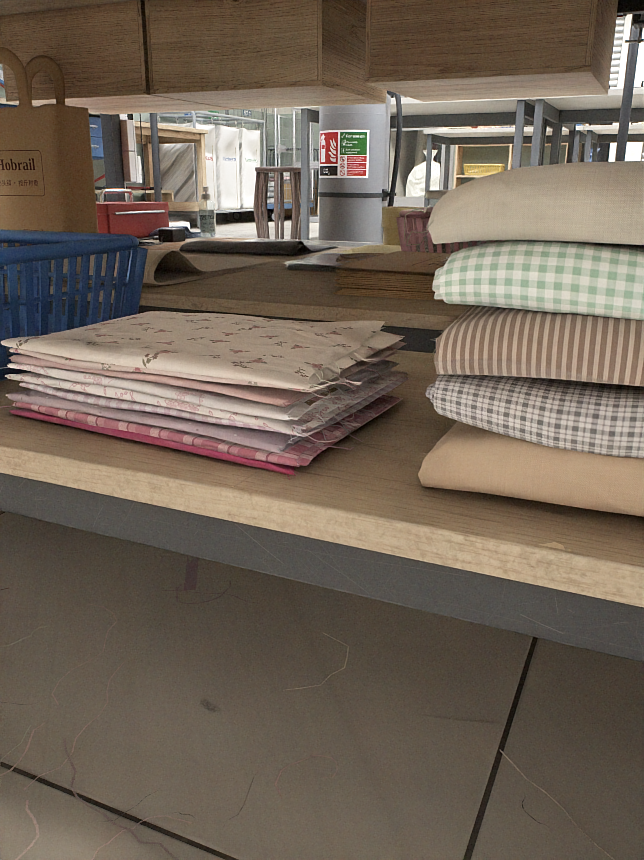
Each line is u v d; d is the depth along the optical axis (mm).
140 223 2004
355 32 1583
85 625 650
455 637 634
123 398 430
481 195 319
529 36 1298
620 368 308
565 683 576
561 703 554
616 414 320
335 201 2136
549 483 333
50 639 630
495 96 1647
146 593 701
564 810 458
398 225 1312
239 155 6686
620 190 291
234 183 6614
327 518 355
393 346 498
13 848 432
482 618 343
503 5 1301
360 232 2147
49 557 767
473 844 438
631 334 304
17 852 430
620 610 315
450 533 330
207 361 400
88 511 429
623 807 462
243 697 560
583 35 1264
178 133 5552
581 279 306
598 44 1327
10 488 452
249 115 7408
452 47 1354
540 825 449
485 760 499
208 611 672
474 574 338
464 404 345
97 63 1665
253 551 388
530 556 317
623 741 517
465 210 322
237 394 398
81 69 1687
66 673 586
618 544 318
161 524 409
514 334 324
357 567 364
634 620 314
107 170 2183
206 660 603
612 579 305
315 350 440
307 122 3938
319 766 494
